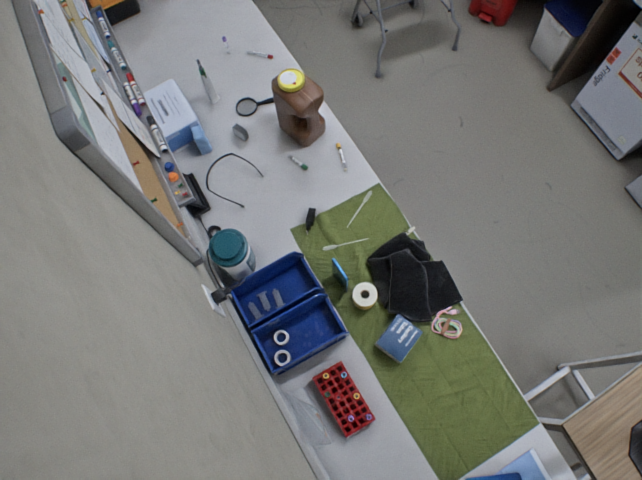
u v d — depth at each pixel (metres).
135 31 1.729
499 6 2.661
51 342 0.290
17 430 0.213
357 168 1.500
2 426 0.204
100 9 1.410
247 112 1.579
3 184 0.334
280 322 1.278
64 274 0.365
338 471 1.197
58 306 0.327
